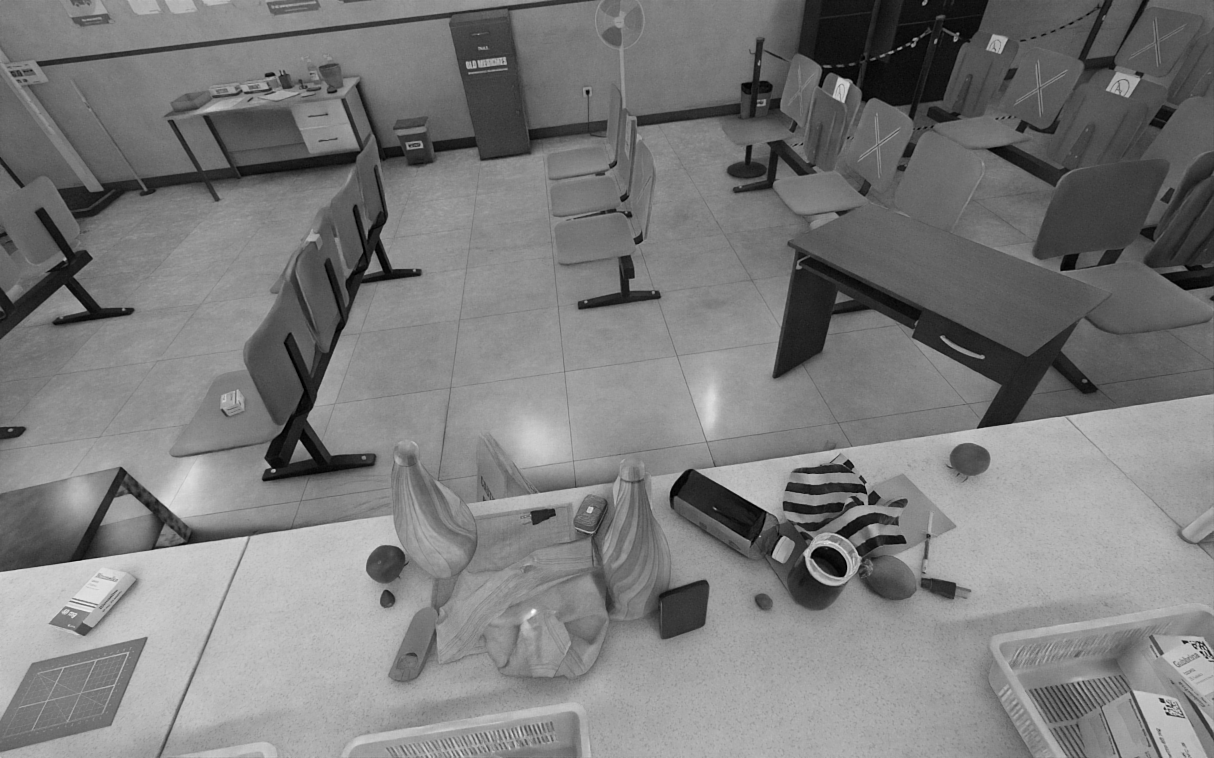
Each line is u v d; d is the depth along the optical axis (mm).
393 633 871
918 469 1018
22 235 3022
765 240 3616
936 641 796
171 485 2458
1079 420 1071
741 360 2760
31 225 3068
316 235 2271
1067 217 2260
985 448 1040
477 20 4368
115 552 2022
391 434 2580
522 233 3977
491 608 870
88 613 915
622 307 3187
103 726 803
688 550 935
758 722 740
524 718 689
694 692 773
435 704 790
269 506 2324
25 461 2651
